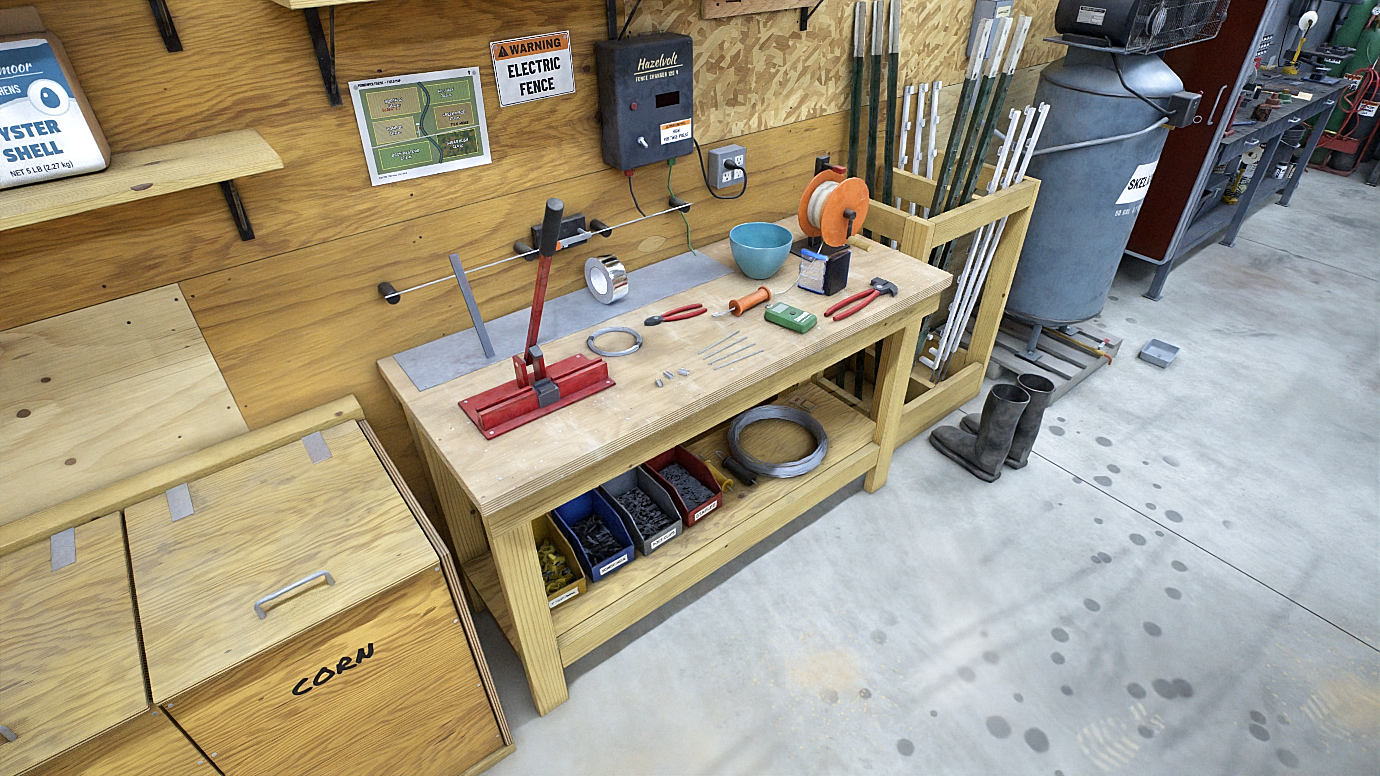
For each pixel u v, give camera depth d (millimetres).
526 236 1794
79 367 1302
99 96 1139
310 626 1183
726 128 2044
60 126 1039
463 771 1710
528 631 1660
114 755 1080
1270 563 2281
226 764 1233
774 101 2112
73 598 1213
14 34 981
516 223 1758
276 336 1514
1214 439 2802
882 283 1961
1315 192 5128
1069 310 2902
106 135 1170
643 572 1980
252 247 1402
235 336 1459
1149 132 2468
